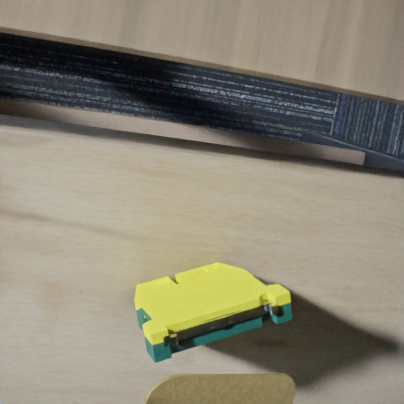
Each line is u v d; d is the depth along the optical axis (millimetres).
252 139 962
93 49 1049
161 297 257
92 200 257
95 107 1069
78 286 262
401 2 242
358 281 309
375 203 304
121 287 268
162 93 1104
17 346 258
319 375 313
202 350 287
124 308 270
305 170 287
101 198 258
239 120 1162
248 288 255
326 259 300
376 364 324
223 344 290
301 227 292
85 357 269
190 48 217
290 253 293
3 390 259
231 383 173
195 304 248
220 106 1145
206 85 1128
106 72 1064
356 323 314
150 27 211
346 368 318
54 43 1026
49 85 1036
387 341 324
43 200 250
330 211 296
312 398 314
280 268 293
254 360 298
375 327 319
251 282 260
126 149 257
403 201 309
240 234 282
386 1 239
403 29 244
